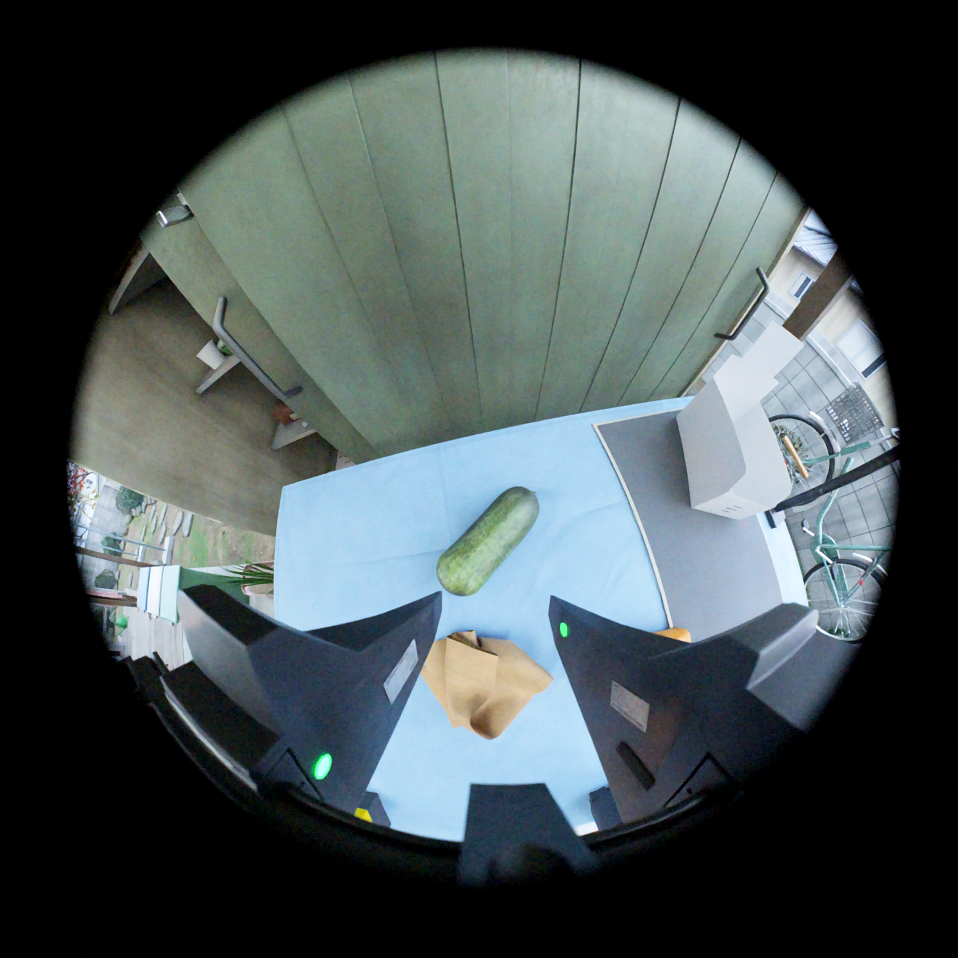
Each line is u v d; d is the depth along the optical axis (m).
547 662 0.181
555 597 0.080
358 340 0.199
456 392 0.315
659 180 0.073
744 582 0.171
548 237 0.142
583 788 0.092
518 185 0.097
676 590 0.191
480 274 0.169
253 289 0.102
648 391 0.414
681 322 0.240
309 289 0.131
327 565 0.242
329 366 0.212
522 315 0.222
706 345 0.291
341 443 0.383
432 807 0.088
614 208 0.110
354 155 0.052
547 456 0.290
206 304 0.093
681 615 0.176
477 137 0.059
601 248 0.150
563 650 0.060
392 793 0.096
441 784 0.109
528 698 0.144
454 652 0.174
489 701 0.147
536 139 0.061
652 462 0.269
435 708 0.162
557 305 0.214
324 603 0.219
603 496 0.259
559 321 0.235
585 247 0.150
